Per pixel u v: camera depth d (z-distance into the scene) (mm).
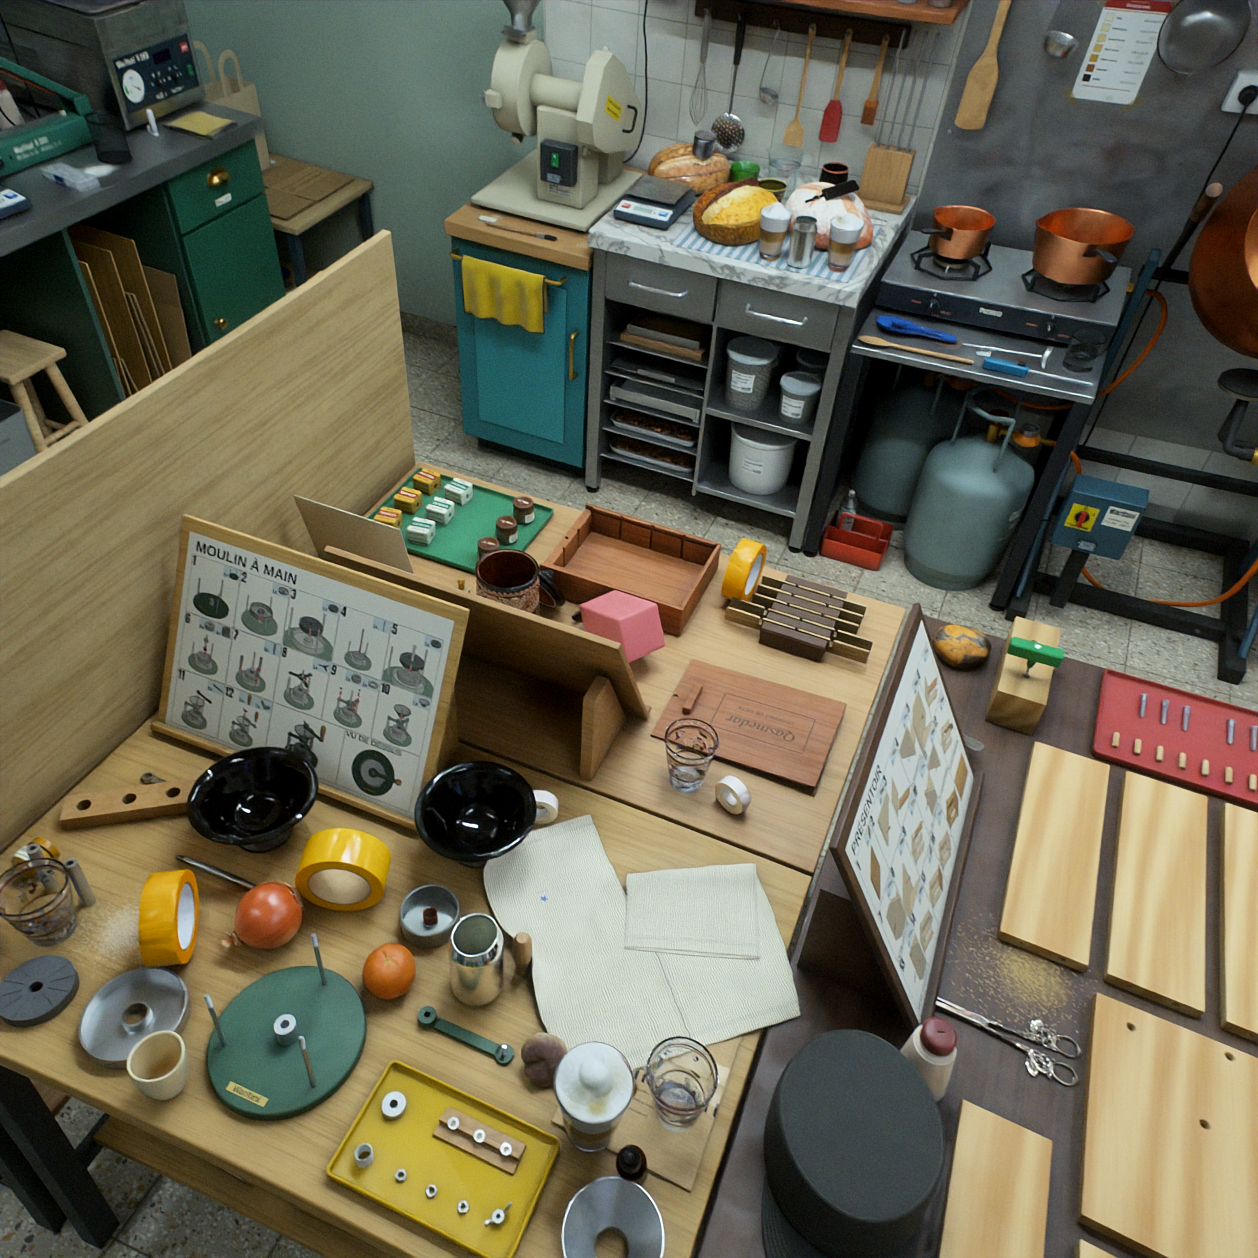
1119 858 1540
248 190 3464
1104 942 1464
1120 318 3042
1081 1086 1325
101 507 1446
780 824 1568
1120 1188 1231
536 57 3035
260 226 3557
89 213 2912
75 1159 1777
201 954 1384
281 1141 1230
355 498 2014
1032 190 3108
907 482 3356
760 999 1366
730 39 3174
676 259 2912
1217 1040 1380
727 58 3206
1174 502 3508
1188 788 1663
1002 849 1560
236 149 3371
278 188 3810
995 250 3146
